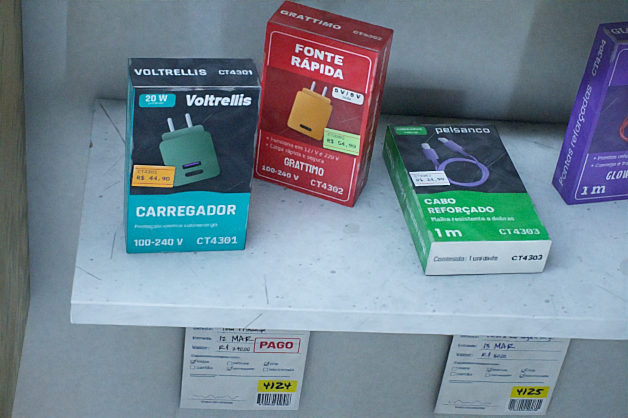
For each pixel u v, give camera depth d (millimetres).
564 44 881
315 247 767
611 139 808
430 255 746
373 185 828
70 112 882
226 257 749
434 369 1075
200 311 713
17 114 830
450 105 905
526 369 1072
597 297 760
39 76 861
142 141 692
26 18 833
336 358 1057
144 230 731
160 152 698
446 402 1090
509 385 1083
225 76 690
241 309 715
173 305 709
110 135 838
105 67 861
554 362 1070
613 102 788
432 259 748
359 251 769
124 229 750
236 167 715
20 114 849
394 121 895
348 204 802
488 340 1046
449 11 857
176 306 709
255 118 696
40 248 956
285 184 811
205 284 726
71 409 1068
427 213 763
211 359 1033
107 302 704
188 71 690
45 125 887
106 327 1012
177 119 686
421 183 787
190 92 677
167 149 698
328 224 787
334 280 743
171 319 715
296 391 1066
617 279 777
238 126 697
